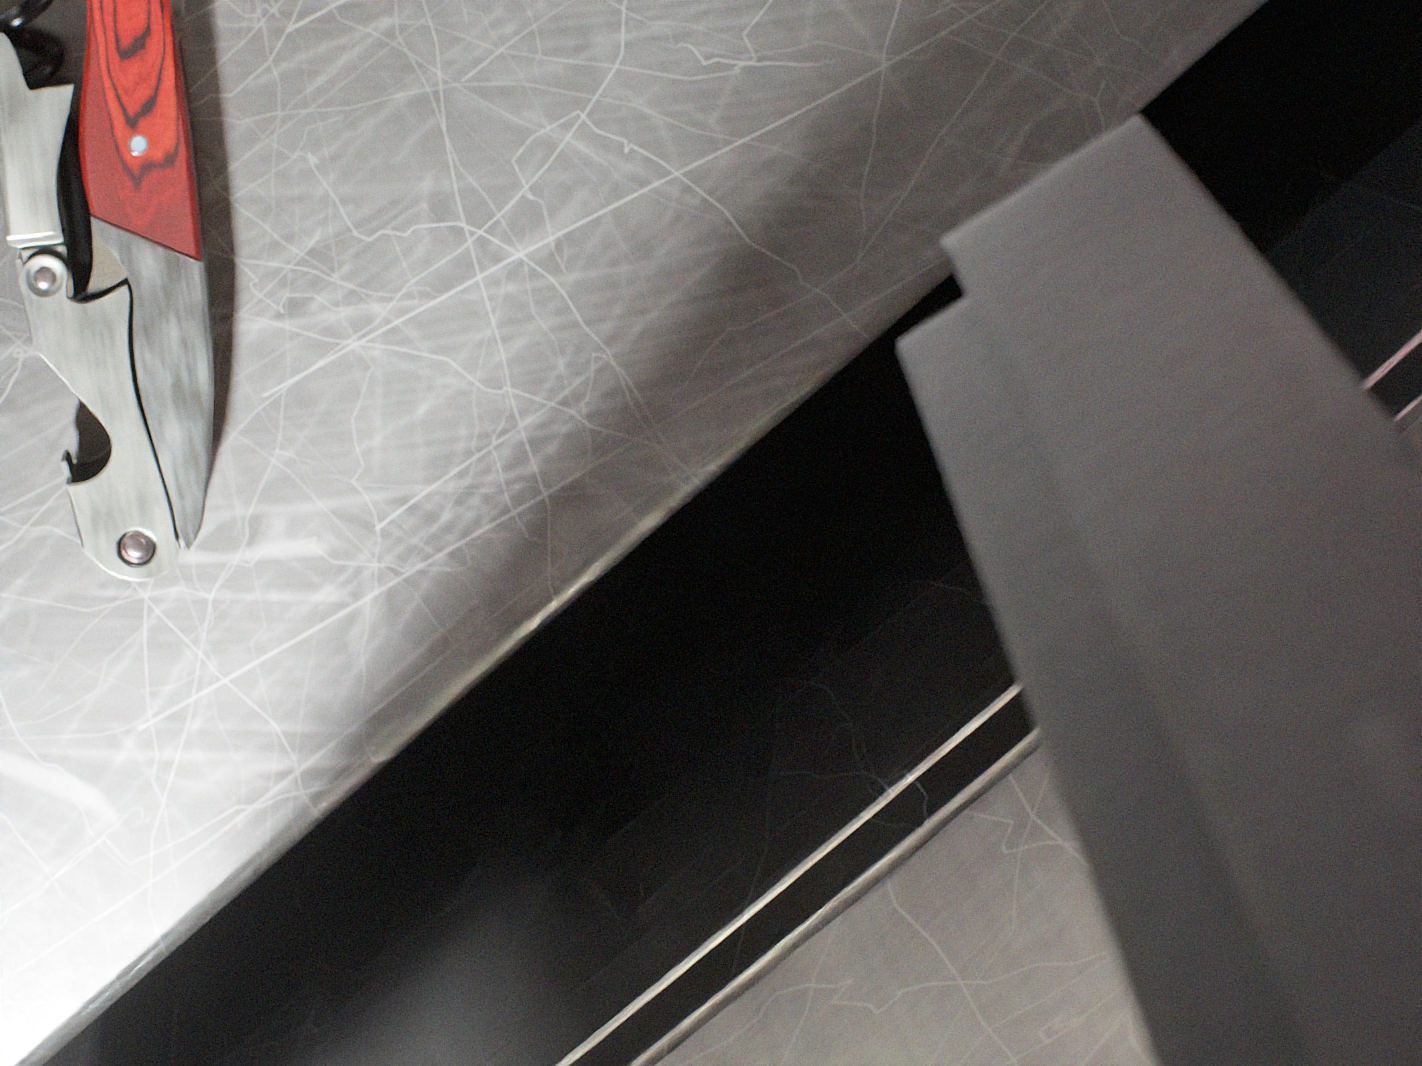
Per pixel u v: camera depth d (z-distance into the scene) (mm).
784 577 389
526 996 346
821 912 309
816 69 319
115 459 311
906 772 320
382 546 331
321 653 335
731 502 427
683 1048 309
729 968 314
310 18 307
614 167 319
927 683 333
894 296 331
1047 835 288
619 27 313
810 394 335
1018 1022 265
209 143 310
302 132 311
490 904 376
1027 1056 260
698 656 390
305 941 414
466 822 404
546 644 438
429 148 315
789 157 322
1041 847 287
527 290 323
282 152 312
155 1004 440
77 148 302
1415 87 361
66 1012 347
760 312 329
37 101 294
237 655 333
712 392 331
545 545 335
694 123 319
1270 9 422
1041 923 276
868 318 331
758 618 385
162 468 312
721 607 398
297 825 343
